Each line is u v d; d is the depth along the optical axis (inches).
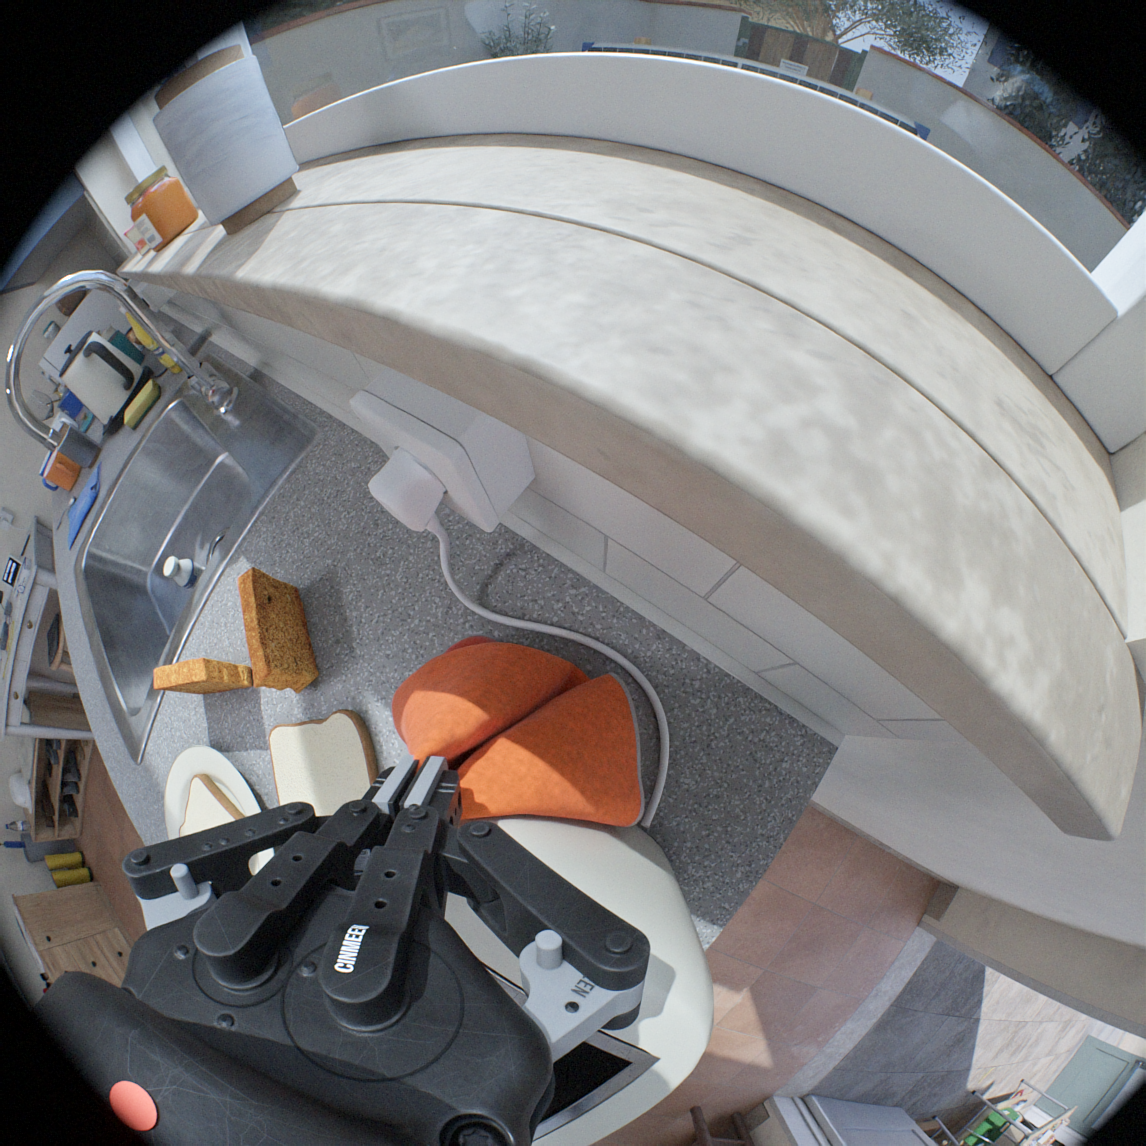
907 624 2.35
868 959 39.68
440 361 2.94
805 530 2.36
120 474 13.26
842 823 42.12
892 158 2.24
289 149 2.85
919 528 2.36
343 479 13.42
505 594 12.69
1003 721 2.29
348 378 10.32
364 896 2.17
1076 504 2.67
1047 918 20.37
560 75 2.70
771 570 2.97
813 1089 32.74
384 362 3.49
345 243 3.04
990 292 3.05
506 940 2.96
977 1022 33.54
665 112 3.12
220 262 3.31
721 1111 32.11
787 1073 34.27
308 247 3.09
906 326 2.97
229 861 2.23
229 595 12.16
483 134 4.33
